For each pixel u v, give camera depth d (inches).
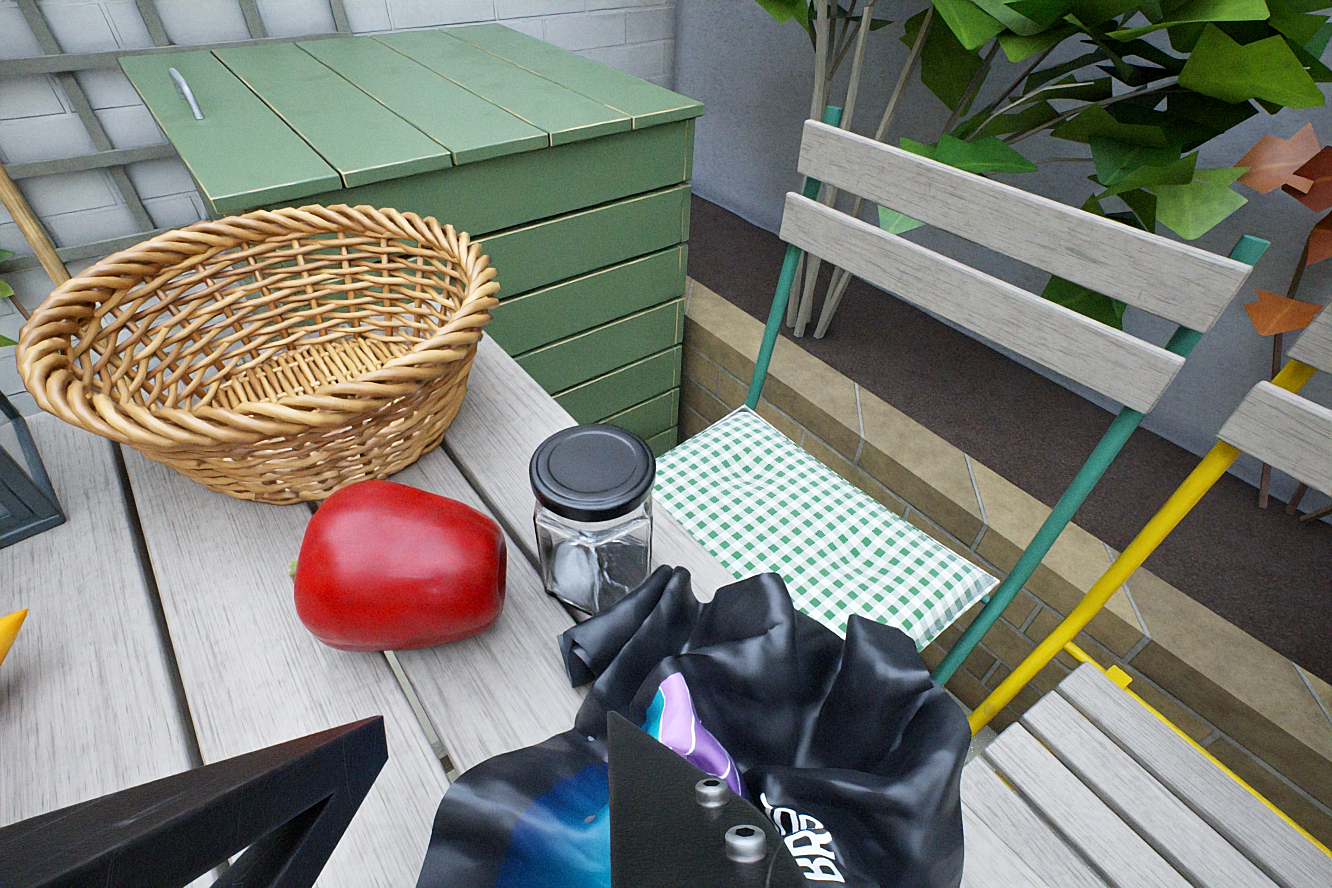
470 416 18.37
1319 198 31.82
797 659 12.09
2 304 46.35
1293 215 35.34
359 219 18.88
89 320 15.59
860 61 38.14
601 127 35.51
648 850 2.82
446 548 11.50
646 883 2.55
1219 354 40.37
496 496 16.19
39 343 13.58
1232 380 40.37
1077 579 33.71
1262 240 19.27
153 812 3.37
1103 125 31.49
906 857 9.47
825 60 43.61
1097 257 21.46
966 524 37.44
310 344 20.13
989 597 28.74
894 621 24.97
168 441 12.30
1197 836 21.26
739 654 10.50
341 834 4.72
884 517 28.87
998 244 23.71
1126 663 32.82
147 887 3.16
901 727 11.03
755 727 10.88
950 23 30.72
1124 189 30.65
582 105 37.56
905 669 10.23
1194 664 30.33
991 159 33.11
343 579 10.97
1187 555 36.98
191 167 28.95
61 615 13.38
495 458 17.17
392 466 16.26
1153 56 29.97
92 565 14.29
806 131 27.79
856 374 48.89
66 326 14.53
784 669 10.70
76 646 12.89
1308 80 24.86
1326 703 29.15
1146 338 43.18
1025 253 23.13
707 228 66.21
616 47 62.93
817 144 27.66
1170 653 30.79
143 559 14.76
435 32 50.10
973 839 10.87
